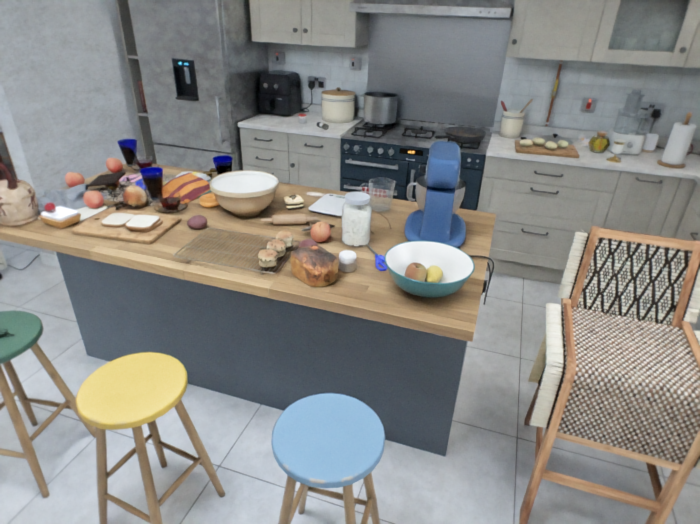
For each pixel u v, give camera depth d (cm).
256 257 177.6
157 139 377.8
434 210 181.1
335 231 199.1
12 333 176.4
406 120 374.8
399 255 165.6
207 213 211.4
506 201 324.4
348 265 168.3
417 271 156.2
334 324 198.3
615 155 297.8
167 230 194.3
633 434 154.8
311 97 392.9
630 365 155.0
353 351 201.7
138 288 226.4
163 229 191.9
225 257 172.4
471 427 228.0
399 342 191.8
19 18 290.3
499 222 331.9
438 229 184.3
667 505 160.4
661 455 154.7
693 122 320.1
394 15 348.0
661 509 162.0
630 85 321.8
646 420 151.1
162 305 226.5
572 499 196.7
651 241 170.9
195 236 191.3
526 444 220.3
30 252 365.0
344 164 346.7
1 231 190.3
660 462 155.9
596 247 177.6
